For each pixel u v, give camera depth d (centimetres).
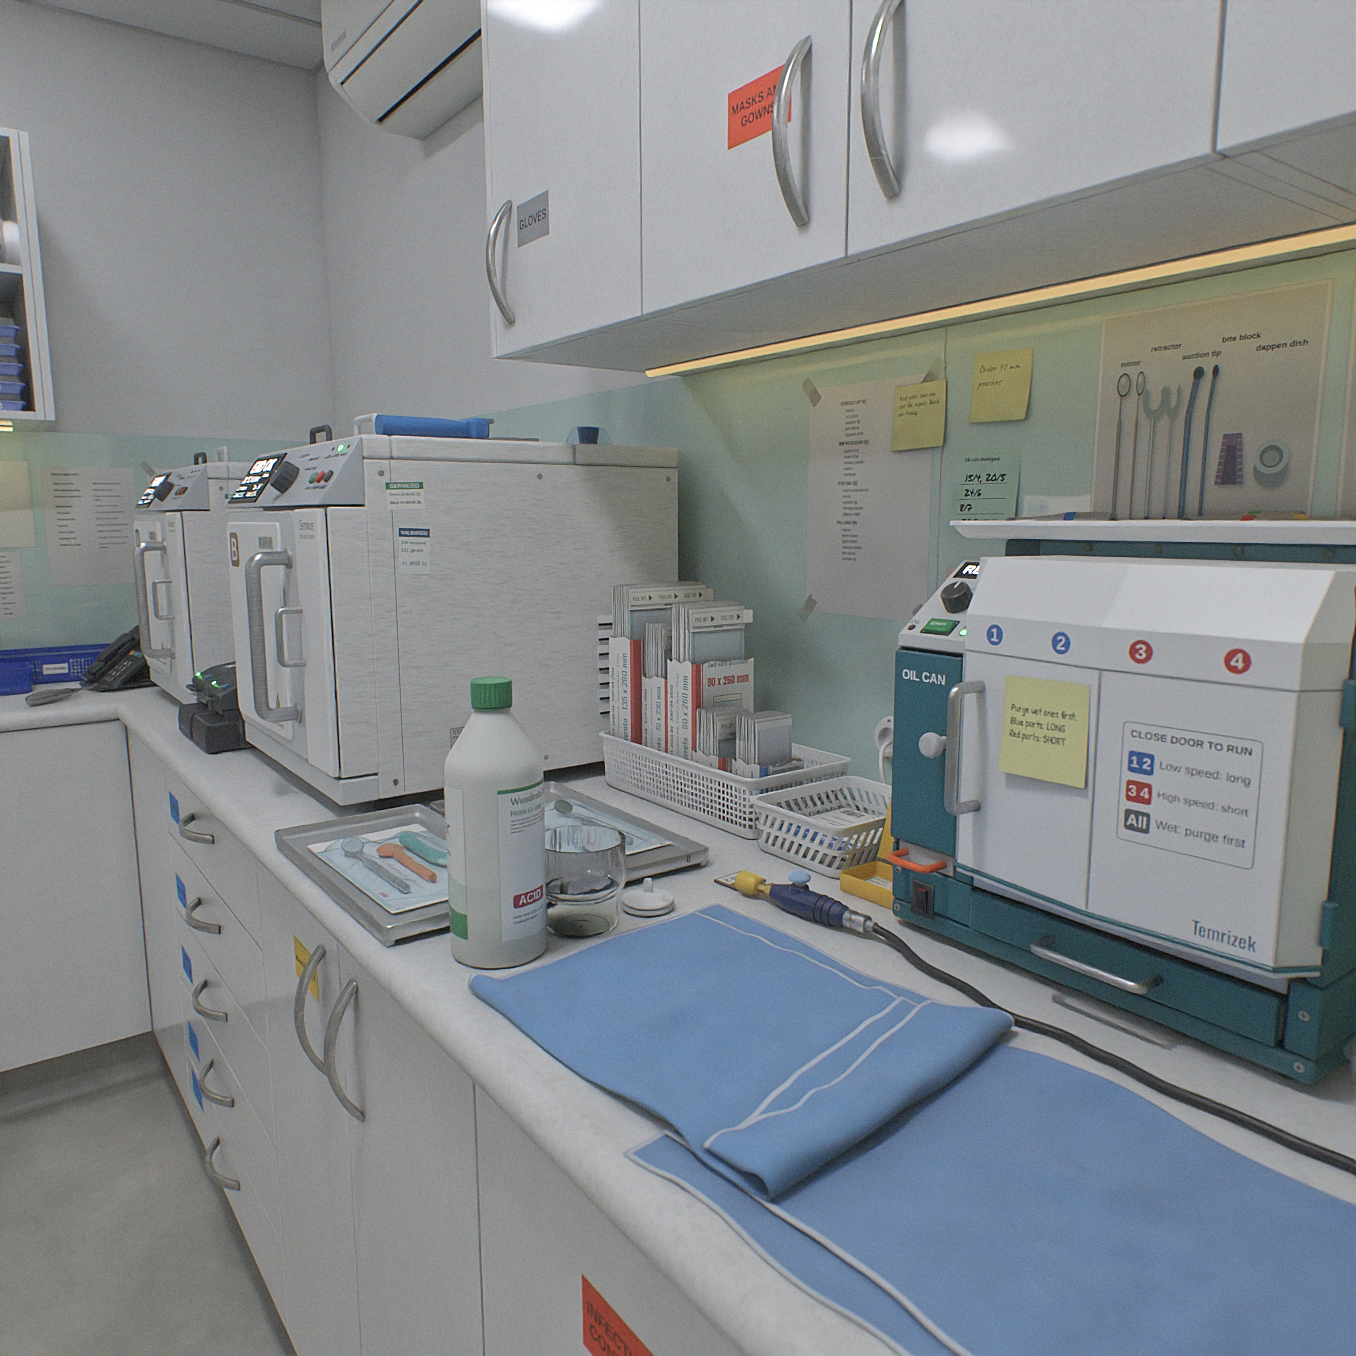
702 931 94.2
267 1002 134.3
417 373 241.0
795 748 137.6
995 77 72.6
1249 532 74.1
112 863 218.9
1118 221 75.5
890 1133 63.3
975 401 114.2
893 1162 60.5
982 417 113.4
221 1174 174.1
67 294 250.5
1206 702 67.0
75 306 251.8
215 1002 164.1
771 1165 57.3
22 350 230.2
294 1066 125.6
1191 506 95.7
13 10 237.6
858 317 111.6
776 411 141.0
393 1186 98.2
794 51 86.3
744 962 87.7
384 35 191.2
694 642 131.5
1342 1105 66.7
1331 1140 63.0
